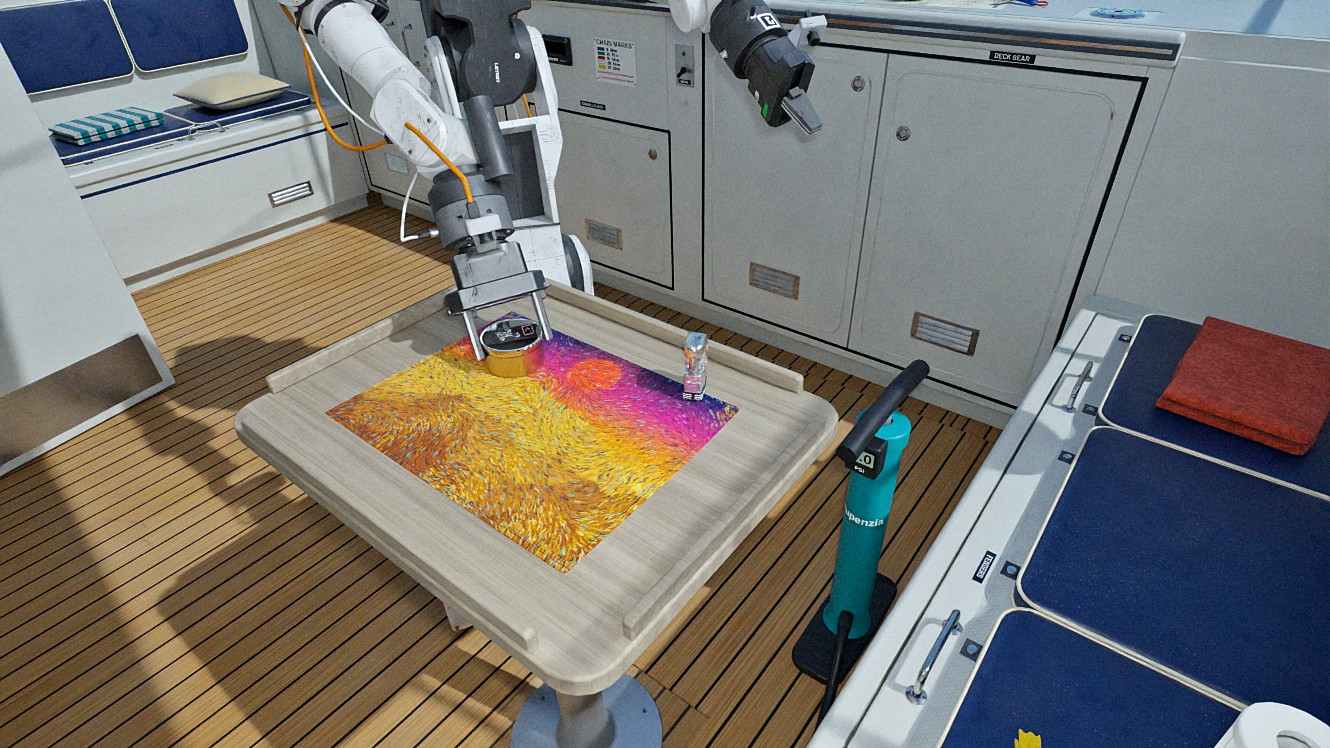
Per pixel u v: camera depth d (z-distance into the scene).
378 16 0.937
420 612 1.443
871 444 1.059
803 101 0.969
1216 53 1.220
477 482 0.733
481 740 1.232
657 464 0.747
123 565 1.566
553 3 2.023
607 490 0.719
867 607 1.319
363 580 1.513
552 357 0.917
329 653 1.373
